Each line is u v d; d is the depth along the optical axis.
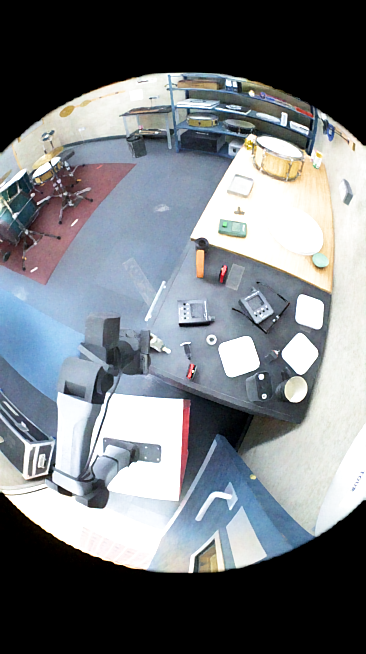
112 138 2.775
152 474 0.673
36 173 1.689
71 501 1.303
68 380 0.331
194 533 0.556
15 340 1.770
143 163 2.404
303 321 0.776
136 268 1.910
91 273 1.924
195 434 1.511
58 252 2.024
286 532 0.179
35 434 1.269
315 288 0.825
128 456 0.551
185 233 1.996
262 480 0.749
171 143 2.562
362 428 0.326
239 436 1.490
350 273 0.696
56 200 2.313
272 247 0.885
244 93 1.224
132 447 0.585
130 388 1.626
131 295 1.839
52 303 1.862
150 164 2.384
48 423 1.545
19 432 1.105
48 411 1.578
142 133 2.331
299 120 1.436
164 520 1.274
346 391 0.505
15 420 1.231
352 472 0.261
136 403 0.753
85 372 0.336
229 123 1.801
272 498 0.378
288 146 0.893
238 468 0.644
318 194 0.999
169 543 0.728
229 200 0.972
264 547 0.169
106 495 0.346
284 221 0.901
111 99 1.713
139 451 0.692
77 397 0.352
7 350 1.744
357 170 0.560
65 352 1.718
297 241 0.867
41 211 2.281
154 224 2.046
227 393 0.731
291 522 0.223
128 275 1.894
